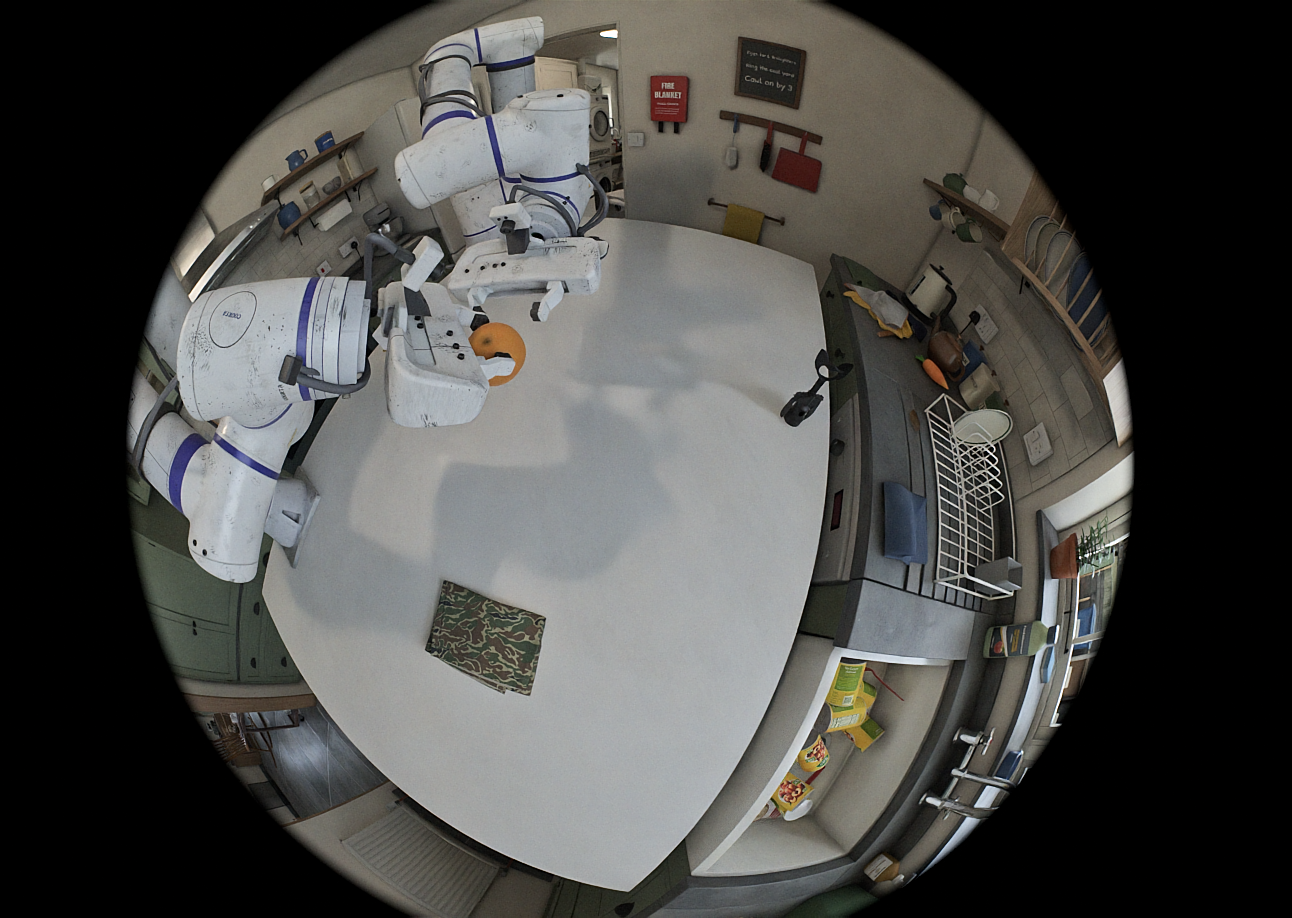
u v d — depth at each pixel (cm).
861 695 37.4
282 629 28.9
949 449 40.1
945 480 38.3
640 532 42.1
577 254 26.9
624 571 39.9
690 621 36.6
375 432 51.7
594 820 21.2
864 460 43.8
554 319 62.4
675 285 67.3
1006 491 30.9
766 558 39.7
